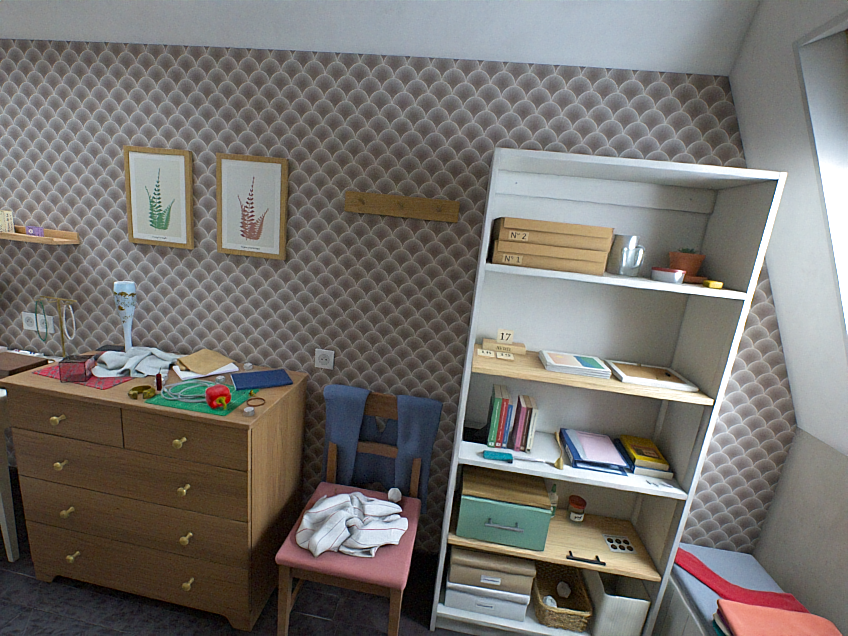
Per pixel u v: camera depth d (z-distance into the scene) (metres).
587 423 1.555
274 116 1.498
